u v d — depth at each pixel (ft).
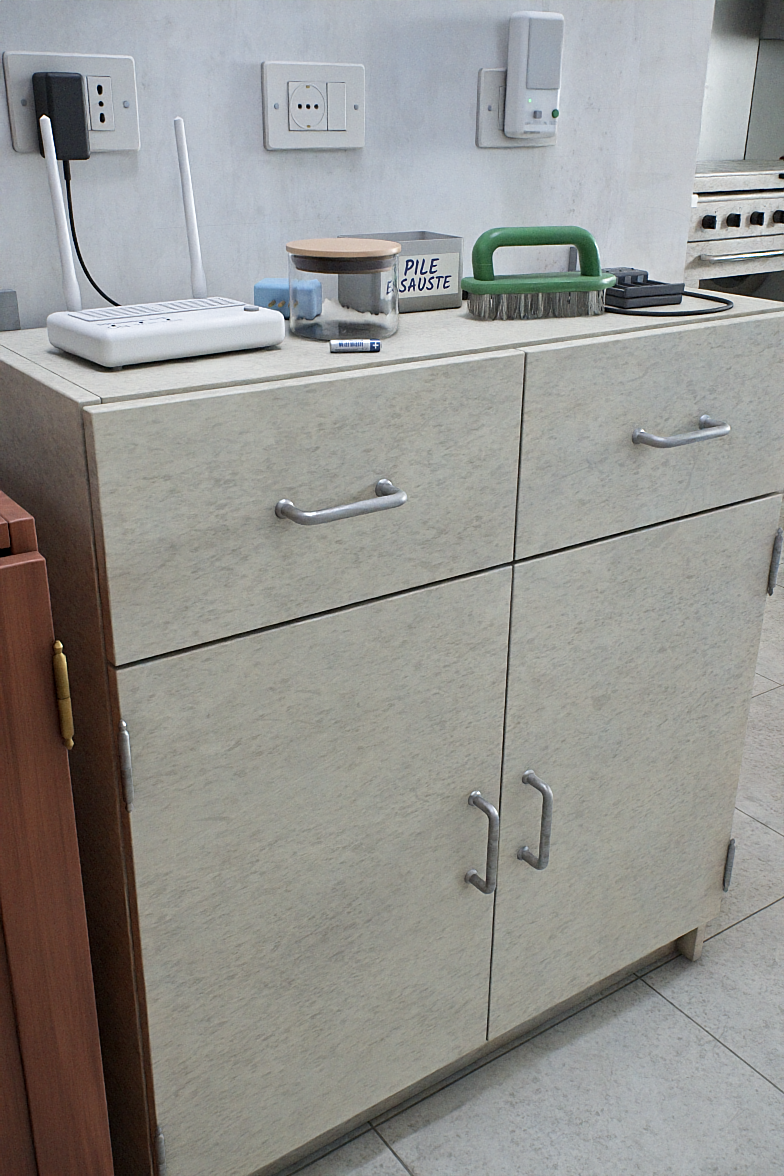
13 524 2.451
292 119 3.724
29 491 3.093
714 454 3.916
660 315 3.752
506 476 3.390
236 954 3.397
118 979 3.418
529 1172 4.100
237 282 3.832
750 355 3.852
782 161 12.392
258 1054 3.592
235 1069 3.555
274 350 3.184
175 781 3.059
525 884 4.102
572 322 3.643
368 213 4.033
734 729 4.558
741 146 12.888
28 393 2.912
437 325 3.573
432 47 3.965
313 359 3.077
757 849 5.890
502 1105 4.369
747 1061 4.586
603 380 3.491
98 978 3.614
